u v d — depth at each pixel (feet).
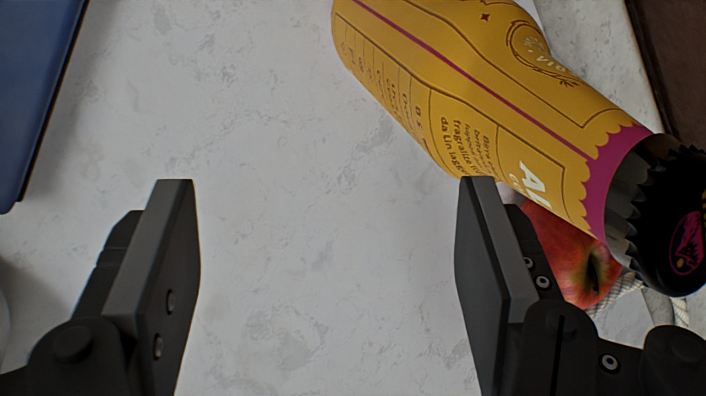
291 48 1.058
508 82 0.607
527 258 0.390
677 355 0.303
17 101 0.829
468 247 0.424
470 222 0.418
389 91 0.801
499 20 0.673
